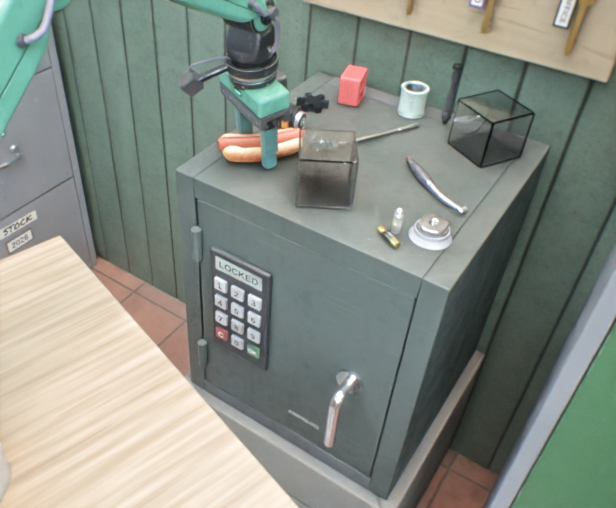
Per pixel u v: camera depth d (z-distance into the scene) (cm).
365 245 82.2
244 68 88.3
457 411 133.1
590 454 72.1
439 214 87.3
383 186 91.9
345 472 111.8
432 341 82.6
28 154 164.4
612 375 64.8
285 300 95.8
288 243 88.6
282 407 112.5
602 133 97.2
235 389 118.6
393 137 102.0
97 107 165.8
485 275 98.2
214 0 68.0
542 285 117.6
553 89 97.9
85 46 155.6
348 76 106.5
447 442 145.2
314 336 96.4
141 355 78.0
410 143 100.8
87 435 69.7
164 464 67.3
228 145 93.0
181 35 135.7
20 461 67.2
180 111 148.5
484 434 147.9
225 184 91.5
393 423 96.5
